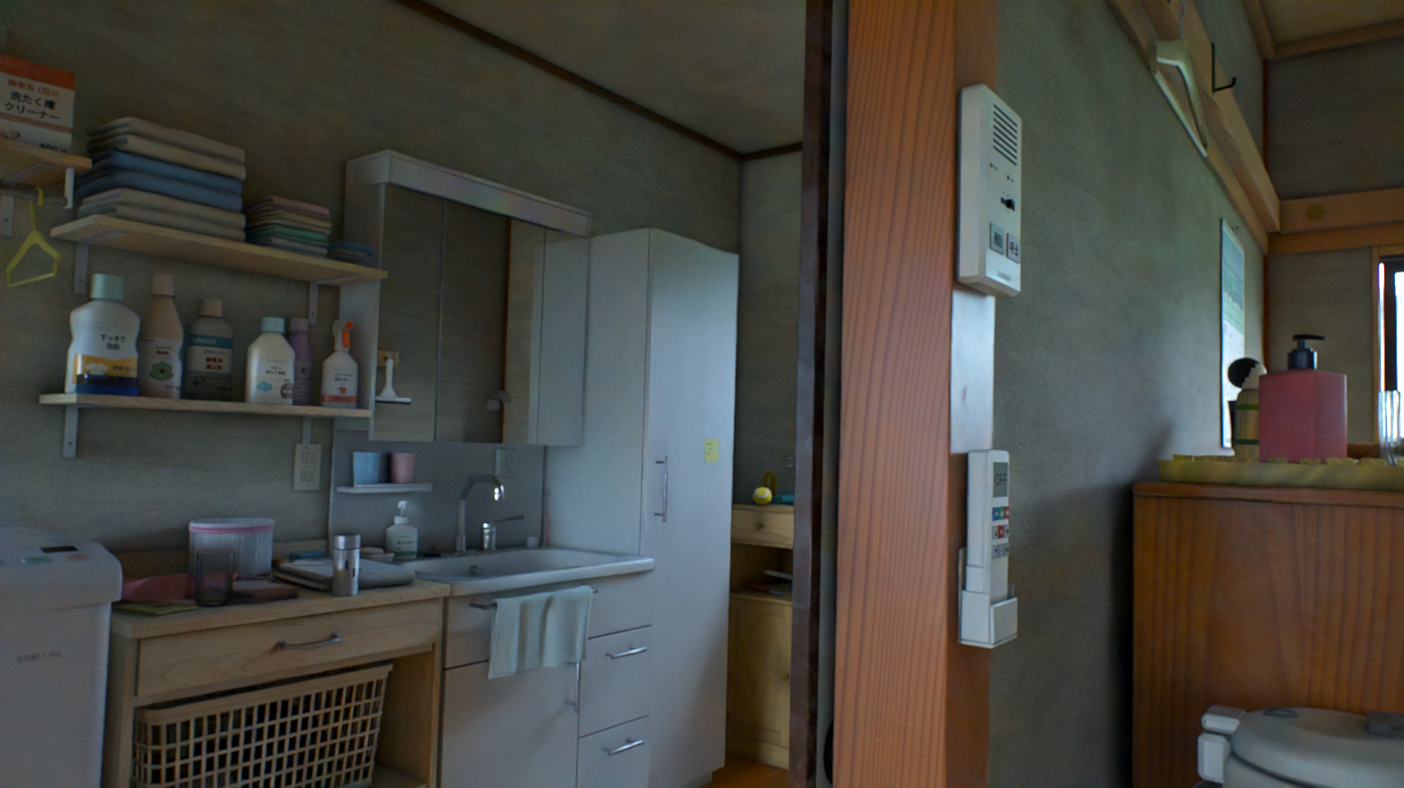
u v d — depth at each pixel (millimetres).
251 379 2124
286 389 2168
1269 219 2609
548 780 2359
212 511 2189
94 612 1432
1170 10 1413
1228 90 1898
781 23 2738
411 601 2028
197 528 2041
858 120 838
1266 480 1160
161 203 1892
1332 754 885
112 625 1611
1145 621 1220
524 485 2956
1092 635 1180
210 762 1866
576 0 2632
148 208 1882
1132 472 1369
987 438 839
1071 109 1124
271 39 2315
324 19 2431
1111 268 1277
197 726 2157
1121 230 1327
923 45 803
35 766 1367
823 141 837
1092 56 1206
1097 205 1220
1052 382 1052
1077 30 1149
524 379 2736
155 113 2096
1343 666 1089
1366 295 2641
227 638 1706
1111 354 1273
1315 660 1106
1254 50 2651
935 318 782
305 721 2009
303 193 2379
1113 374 1281
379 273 2284
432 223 2479
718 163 3849
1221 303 2076
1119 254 1316
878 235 819
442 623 2101
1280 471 1151
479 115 2841
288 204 2118
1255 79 2664
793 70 3075
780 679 3274
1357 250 2660
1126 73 1361
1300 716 974
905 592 784
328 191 2435
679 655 2890
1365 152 2662
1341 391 1270
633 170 3417
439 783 2098
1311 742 907
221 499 2206
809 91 842
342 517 2444
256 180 2281
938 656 763
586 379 2946
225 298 2218
